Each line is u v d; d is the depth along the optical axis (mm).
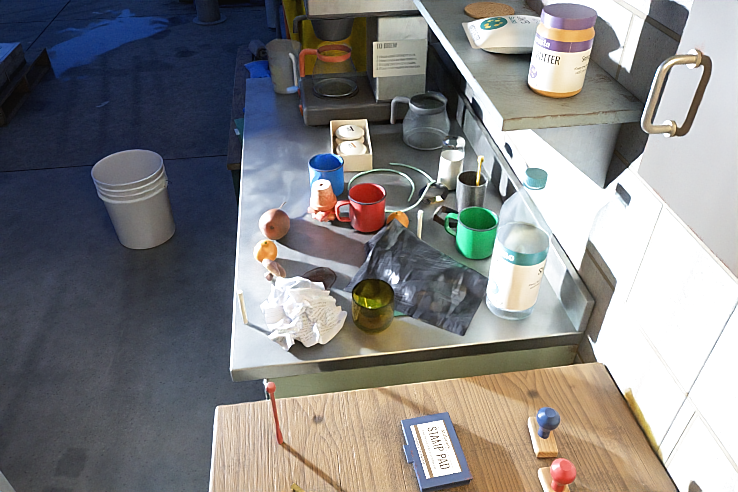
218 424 943
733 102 562
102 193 2513
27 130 3636
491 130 1524
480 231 1204
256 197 1454
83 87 4138
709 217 610
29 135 3585
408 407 965
